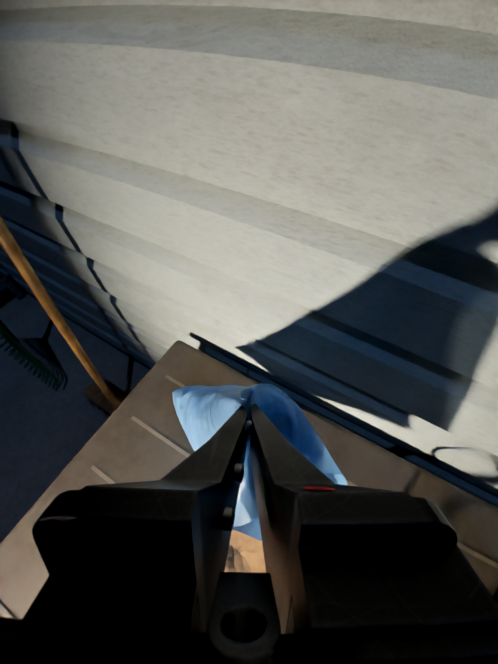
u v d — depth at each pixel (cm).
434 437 38.8
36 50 23.2
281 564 5.8
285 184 21.4
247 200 26.0
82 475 39.3
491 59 11.8
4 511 80.0
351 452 42.4
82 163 33.3
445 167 15.3
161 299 53.0
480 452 36.7
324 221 23.7
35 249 70.6
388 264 22.6
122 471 39.9
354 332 32.4
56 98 26.5
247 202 26.1
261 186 22.6
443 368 29.4
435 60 12.7
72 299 91.9
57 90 25.6
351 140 16.8
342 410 47.3
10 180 46.7
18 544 34.0
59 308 119.5
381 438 49.8
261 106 18.0
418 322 24.8
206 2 16.0
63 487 38.3
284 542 5.5
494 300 20.2
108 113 24.8
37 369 109.7
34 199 50.0
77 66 22.5
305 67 15.2
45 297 51.6
